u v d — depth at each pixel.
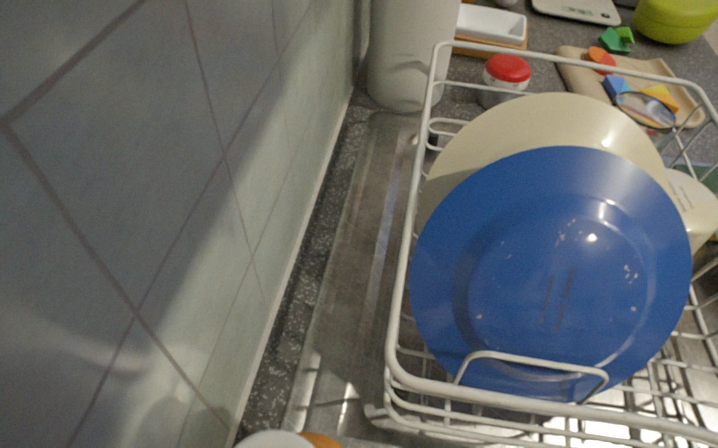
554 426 0.353
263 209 0.330
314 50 0.400
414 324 0.408
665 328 0.303
